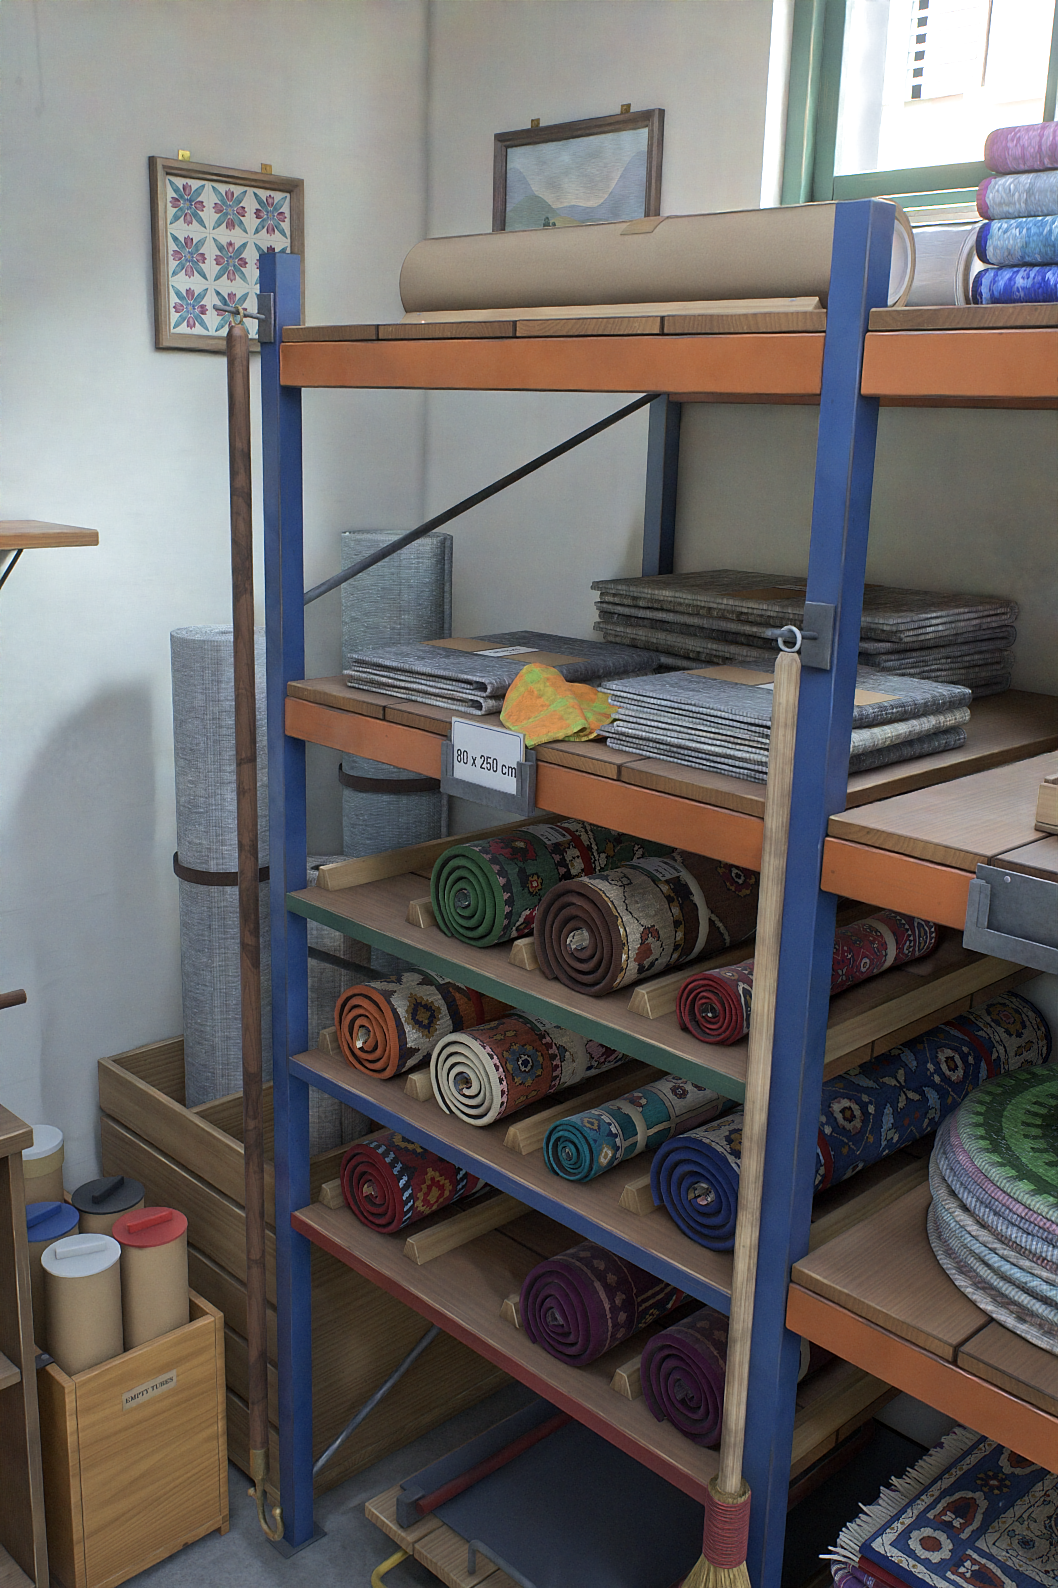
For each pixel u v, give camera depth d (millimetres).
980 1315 1457
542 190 2628
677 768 1587
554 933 1781
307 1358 2304
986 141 1269
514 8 2620
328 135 2674
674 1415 1759
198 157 2506
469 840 2284
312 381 1869
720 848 1513
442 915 1943
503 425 2801
